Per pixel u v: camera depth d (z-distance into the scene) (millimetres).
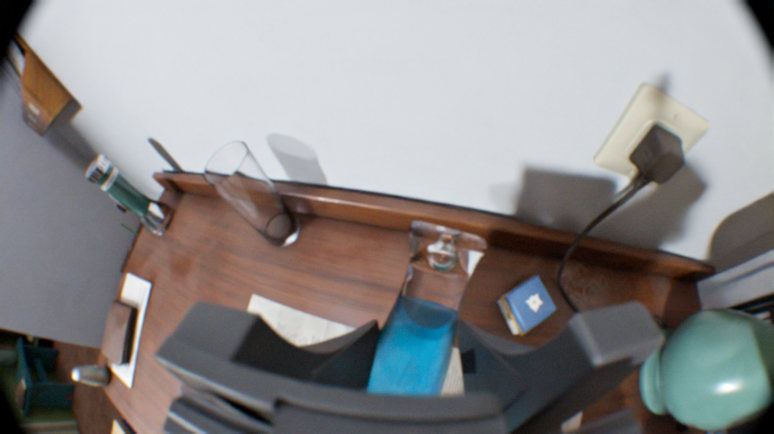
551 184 200
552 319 232
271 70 157
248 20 115
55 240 340
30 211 238
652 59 68
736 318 74
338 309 260
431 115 175
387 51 134
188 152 289
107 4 67
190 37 122
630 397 162
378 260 283
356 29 122
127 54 123
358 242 295
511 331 233
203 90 178
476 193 245
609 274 244
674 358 124
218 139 250
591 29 77
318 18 116
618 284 236
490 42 111
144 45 119
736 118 51
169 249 311
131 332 232
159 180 348
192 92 180
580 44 88
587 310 229
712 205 116
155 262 301
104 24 83
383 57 138
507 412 54
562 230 235
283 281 278
